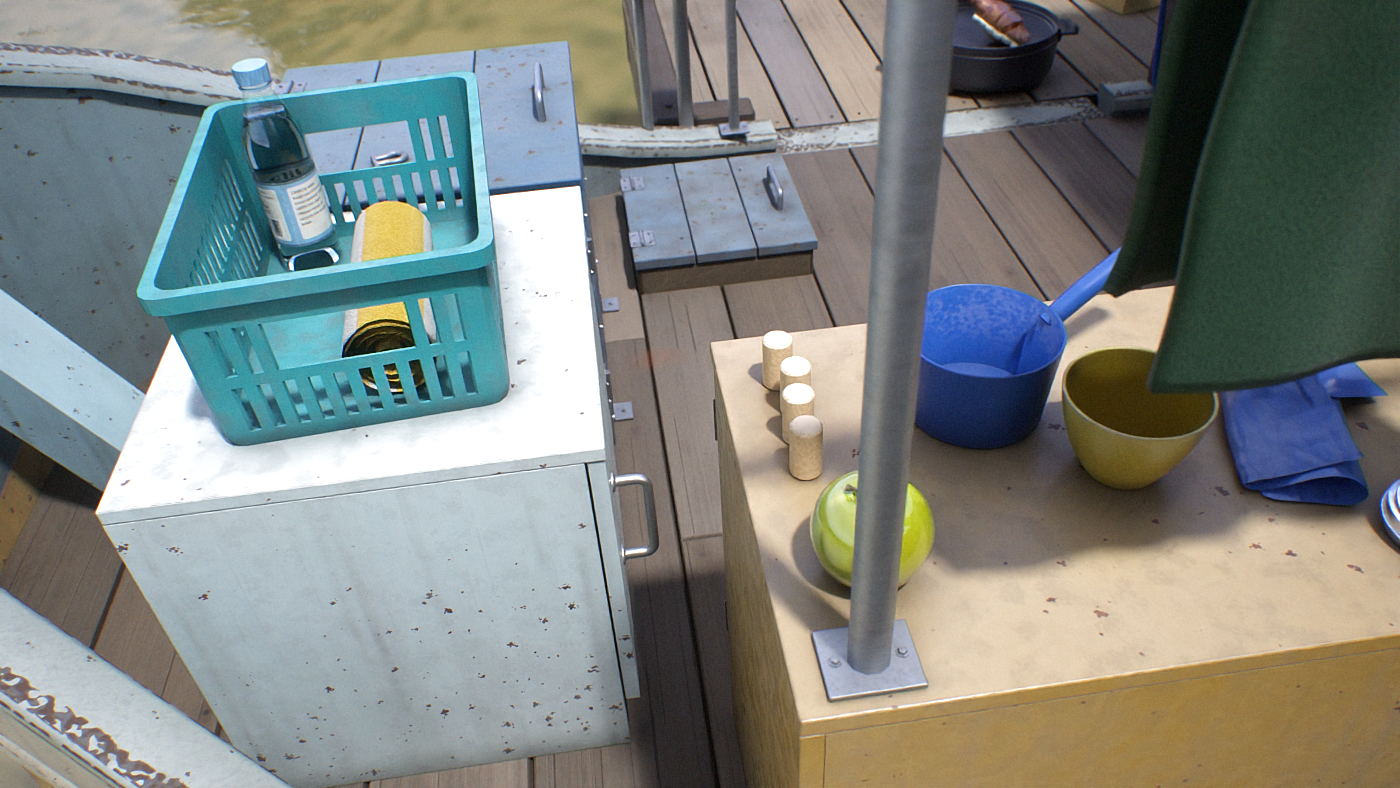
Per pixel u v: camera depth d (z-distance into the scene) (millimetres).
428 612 1019
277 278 836
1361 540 702
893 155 421
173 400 999
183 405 992
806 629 670
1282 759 724
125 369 1747
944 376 750
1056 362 752
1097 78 2507
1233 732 692
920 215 436
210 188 1030
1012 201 2088
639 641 1312
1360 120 411
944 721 638
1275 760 724
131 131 1628
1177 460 708
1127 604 672
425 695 1098
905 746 649
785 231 1904
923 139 414
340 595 988
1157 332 887
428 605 1013
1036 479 762
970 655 648
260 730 1098
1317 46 390
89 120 1573
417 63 1611
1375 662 661
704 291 1899
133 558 924
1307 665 653
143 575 938
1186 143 483
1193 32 439
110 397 1432
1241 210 435
